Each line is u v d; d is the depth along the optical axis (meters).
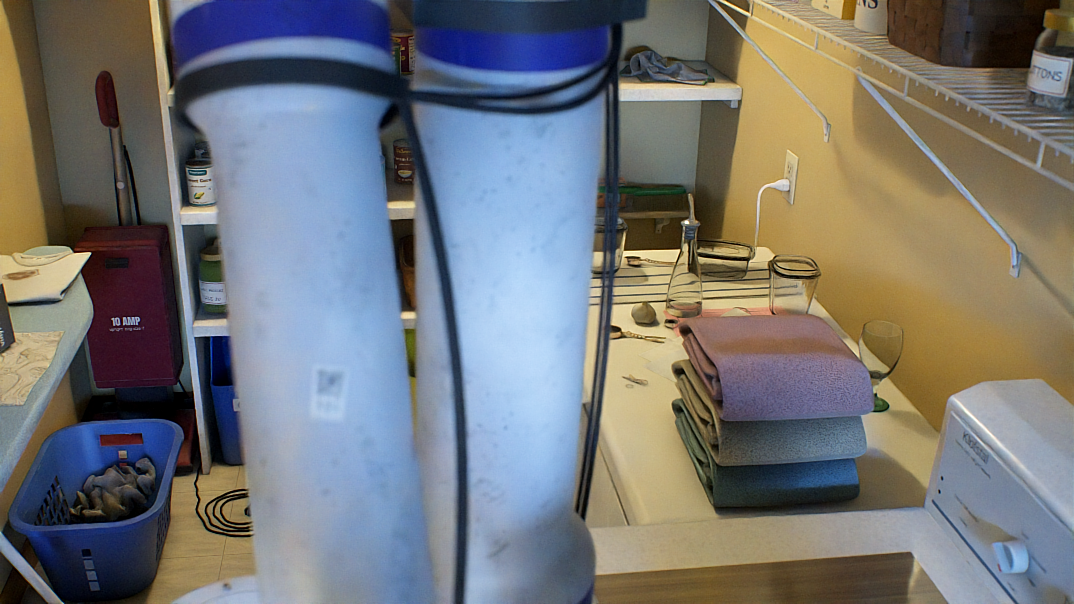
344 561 0.517
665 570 1.334
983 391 1.389
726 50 3.061
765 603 1.281
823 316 2.198
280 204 0.530
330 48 0.533
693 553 1.368
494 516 0.764
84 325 2.075
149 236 3.063
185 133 2.977
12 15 2.774
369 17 0.554
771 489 1.559
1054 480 1.215
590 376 1.942
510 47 0.613
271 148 0.533
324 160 0.537
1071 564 1.147
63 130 3.084
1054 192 1.590
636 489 1.616
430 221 0.558
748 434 1.534
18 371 1.884
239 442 3.191
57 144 3.096
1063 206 1.570
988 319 1.779
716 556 1.363
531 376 0.716
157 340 3.133
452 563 0.793
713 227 3.244
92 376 3.389
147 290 3.070
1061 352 1.587
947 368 1.916
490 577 0.789
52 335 2.016
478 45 0.615
